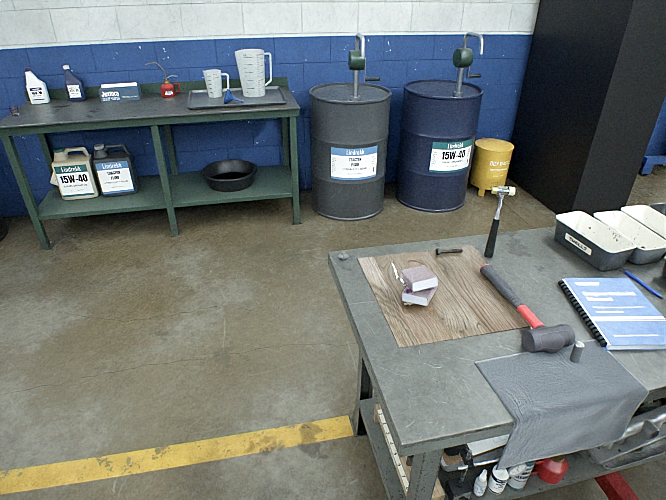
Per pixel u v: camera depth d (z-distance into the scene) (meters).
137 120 2.694
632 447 1.437
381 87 3.262
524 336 1.093
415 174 3.397
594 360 1.063
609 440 1.066
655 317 1.169
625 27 2.654
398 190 3.636
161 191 3.196
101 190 3.086
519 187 3.907
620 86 2.855
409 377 1.020
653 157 4.067
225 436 1.824
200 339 2.298
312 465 1.722
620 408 0.996
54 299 2.551
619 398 0.968
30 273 2.763
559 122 3.335
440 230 3.260
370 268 1.379
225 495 1.616
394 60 3.408
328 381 2.076
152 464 1.711
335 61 3.320
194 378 2.080
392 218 3.405
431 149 3.244
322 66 3.319
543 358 1.068
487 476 1.437
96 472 1.676
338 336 2.328
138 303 2.533
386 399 0.968
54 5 2.757
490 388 0.994
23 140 3.128
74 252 2.971
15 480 1.635
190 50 3.071
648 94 2.932
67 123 2.592
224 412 1.924
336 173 3.181
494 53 3.543
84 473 1.671
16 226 3.260
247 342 2.284
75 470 1.680
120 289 2.639
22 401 1.944
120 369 2.117
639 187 3.949
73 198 3.068
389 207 3.558
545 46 3.381
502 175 3.635
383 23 3.250
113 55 2.981
